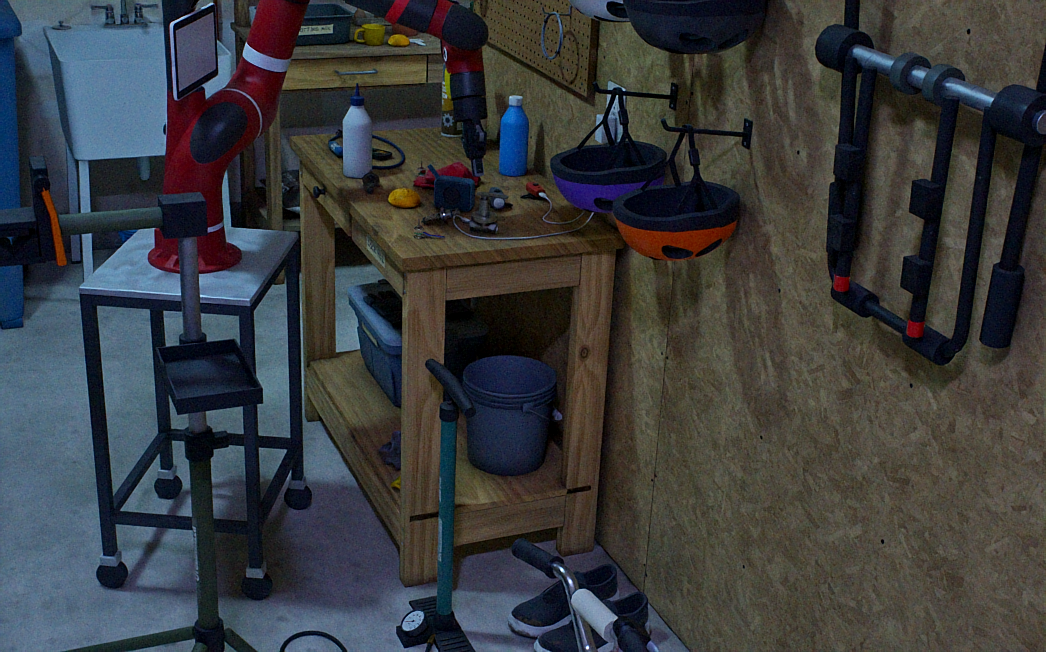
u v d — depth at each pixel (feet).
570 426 11.050
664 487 10.443
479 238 10.257
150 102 15.265
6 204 14.571
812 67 8.051
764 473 9.082
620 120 9.355
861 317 7.899
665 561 10.575
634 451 10.849
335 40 16.161
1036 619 6.857
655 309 10.236
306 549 11.452
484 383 11.748
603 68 10.558
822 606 8.629
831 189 7.724
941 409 7.341
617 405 11.037
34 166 6.940
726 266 9.218
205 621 8.402
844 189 7.549
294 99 17.912
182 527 10.531
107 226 7.226
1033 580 6.844
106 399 13.759
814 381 8.416
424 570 11.023
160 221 7.327
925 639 7.703
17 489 12.093
